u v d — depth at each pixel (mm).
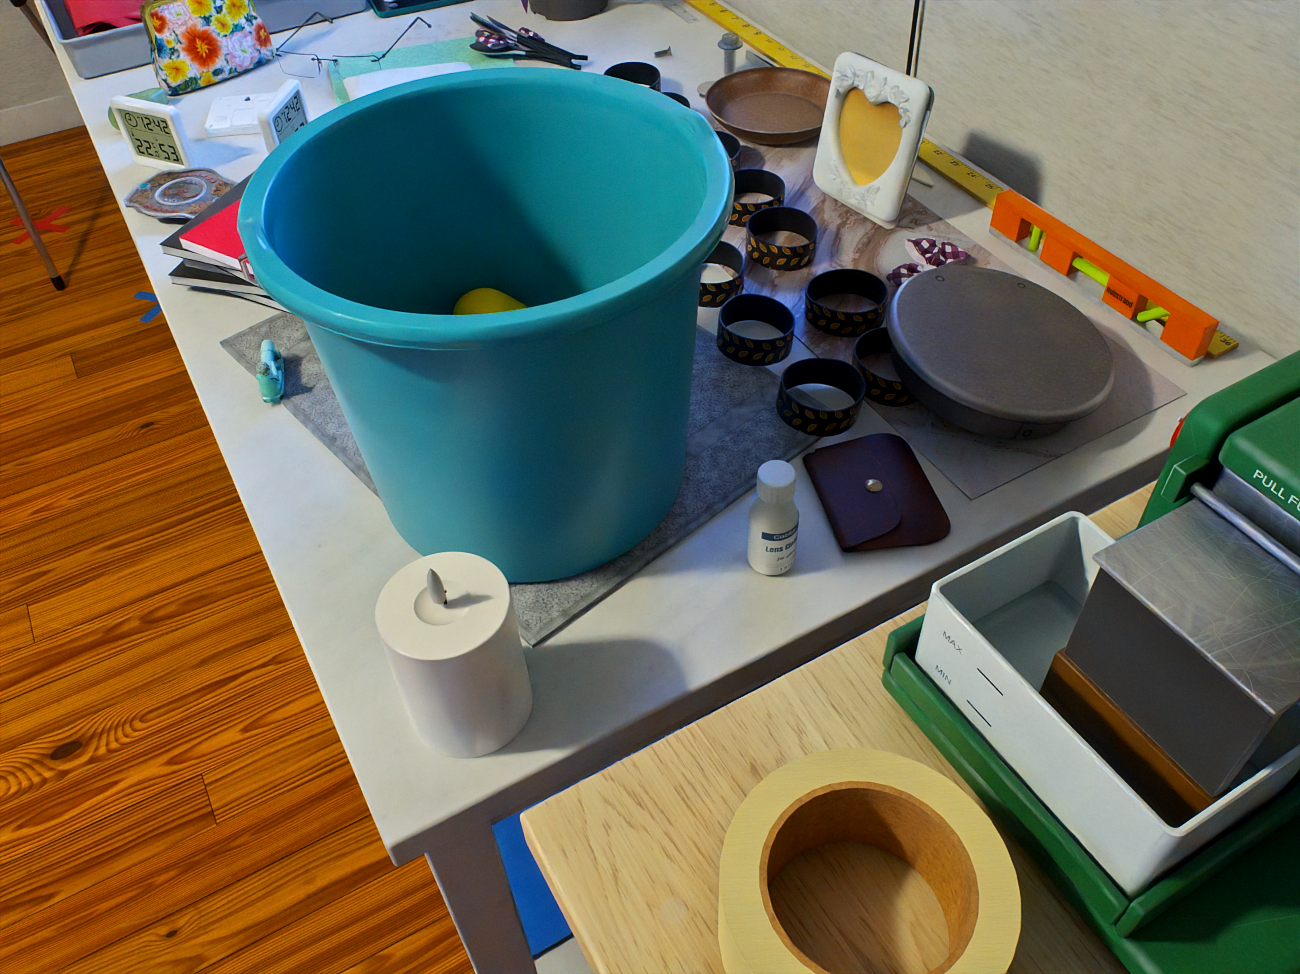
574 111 710
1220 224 878
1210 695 384
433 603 586
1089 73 934
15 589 1713
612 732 642
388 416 607
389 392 588
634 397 621
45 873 1386
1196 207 891
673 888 453
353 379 600
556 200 759
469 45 1247
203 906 1350
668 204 701
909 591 724
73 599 1695
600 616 700
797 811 426
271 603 1678
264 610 1669
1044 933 435
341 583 725
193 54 1200
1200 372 847
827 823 450
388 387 584
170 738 1517
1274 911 415
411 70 1208
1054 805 430
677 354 639
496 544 679
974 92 1064
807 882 453
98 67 1250
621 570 721
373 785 622
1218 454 412
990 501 760
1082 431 803
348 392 619
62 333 2168
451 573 597
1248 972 400
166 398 2021
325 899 1352
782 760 492
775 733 502
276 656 1609
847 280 917
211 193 1052
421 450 620
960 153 1115
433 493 651
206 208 968
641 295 542
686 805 478
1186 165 884
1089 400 767
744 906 398
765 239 988
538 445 610
